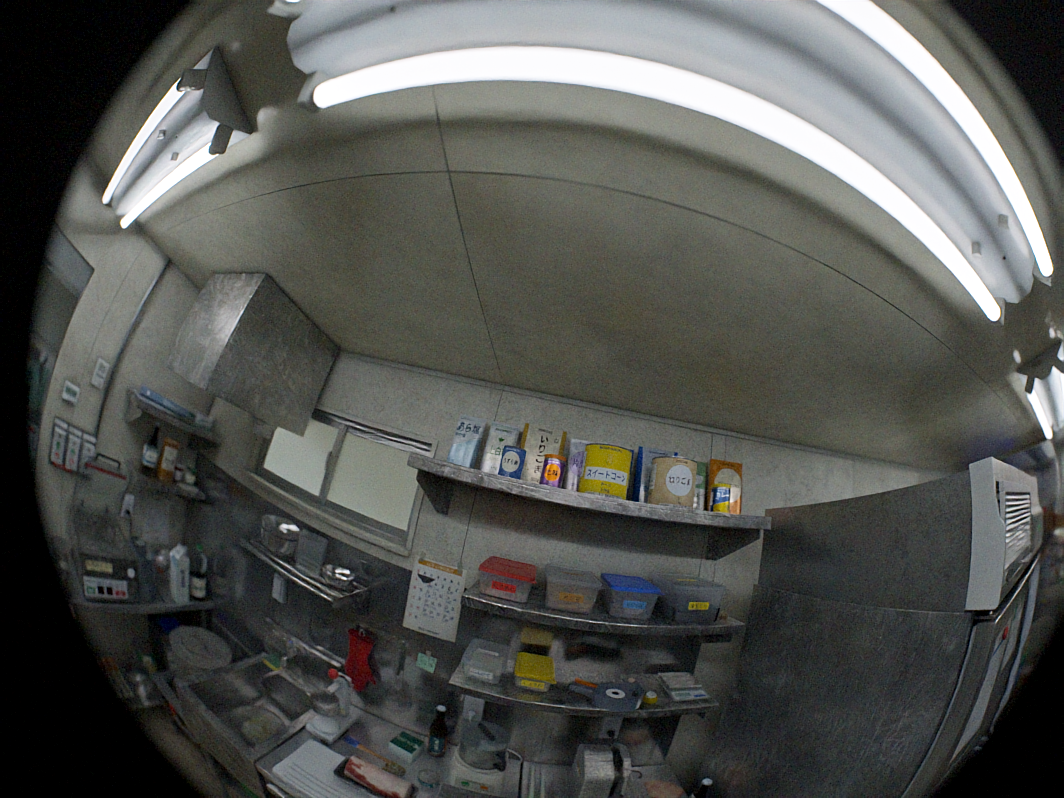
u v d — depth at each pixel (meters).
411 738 0.595
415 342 1.030
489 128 0.337
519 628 0.917
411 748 0.541
